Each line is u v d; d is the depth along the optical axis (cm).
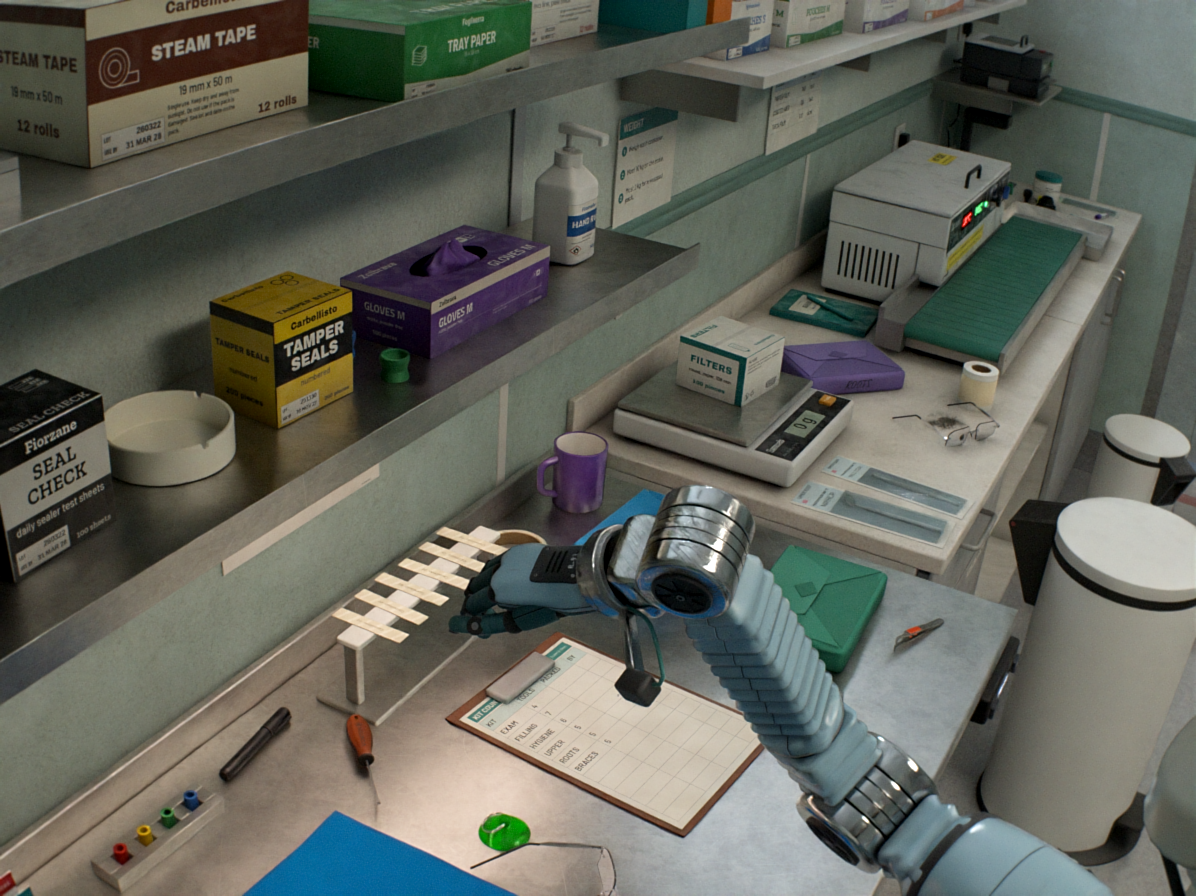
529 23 121.2
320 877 125.5
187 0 90.8
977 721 165.5
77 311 117.9
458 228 159.5
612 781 141.6
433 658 158.4
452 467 189.3
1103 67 370.8
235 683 145.0
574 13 141.3
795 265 293.7
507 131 175.7
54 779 131.4
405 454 177.2
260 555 154.8
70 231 77.4
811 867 131.6
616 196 208.5
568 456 188.8
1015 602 344.2
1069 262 305.0
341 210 149.5
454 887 126.1
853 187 278.4
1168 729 296.1
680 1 147.0
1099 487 348.8
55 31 85.0
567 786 140.9
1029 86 351.8
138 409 120.7
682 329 245.9
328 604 170.8
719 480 209.1
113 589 96.1
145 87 90.2
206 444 113.6
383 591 167.8
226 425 119.9
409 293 139.1
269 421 123.8
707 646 91.1
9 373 112.3
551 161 188.5
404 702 151.7
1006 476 302.8
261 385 122.6
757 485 208.5
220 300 122.7
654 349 237.0
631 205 214.2
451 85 113.4
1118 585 226.9
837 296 288.2
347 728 143.9
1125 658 232.0
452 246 148.1
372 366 137.7
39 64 87.1
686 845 133.8
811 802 102.6
